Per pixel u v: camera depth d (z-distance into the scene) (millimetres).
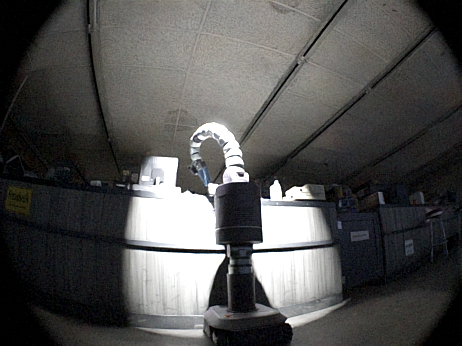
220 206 1337
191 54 2335
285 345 951
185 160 4892
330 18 1767
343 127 3835
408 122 3505
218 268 1566
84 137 3656
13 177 1148
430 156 4936
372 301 1481
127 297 1266
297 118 3614
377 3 1458
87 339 717
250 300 1175
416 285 1423
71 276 1152
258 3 1724
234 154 1561
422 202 2892
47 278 1050
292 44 2225
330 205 2107
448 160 5204
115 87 2639
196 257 1545
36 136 3261
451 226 3299
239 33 2093
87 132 3521
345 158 5059
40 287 989
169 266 1457
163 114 3362
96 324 1013
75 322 899
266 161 5094
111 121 3326
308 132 4014
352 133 4018
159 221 1548
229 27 2010
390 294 1499
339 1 1553
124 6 1530
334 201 5301
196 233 1609
